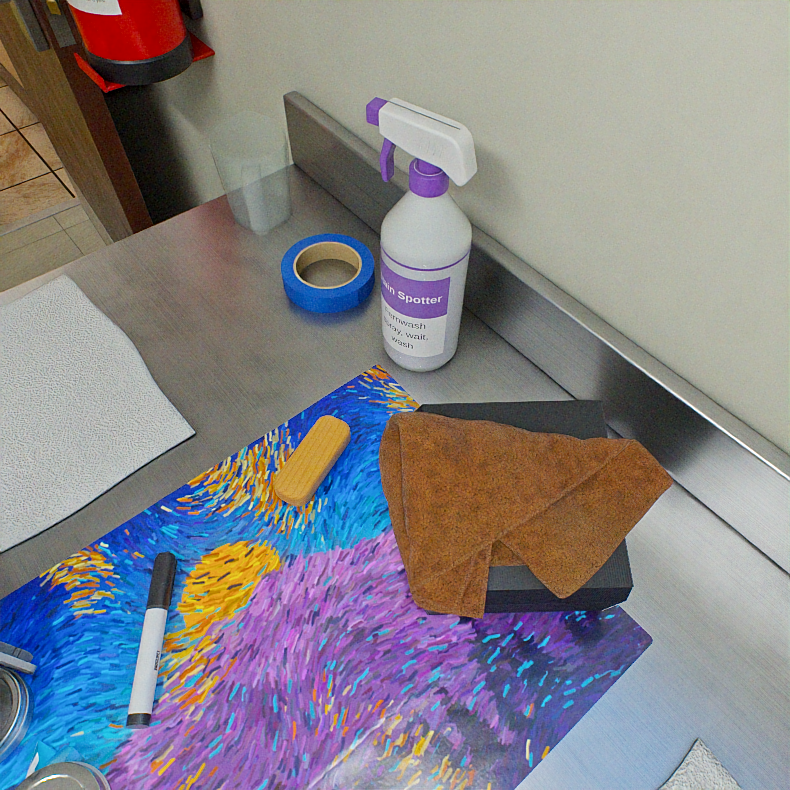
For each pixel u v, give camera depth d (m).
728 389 0.552
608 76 0.489
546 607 0.534
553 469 0.494
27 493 0.617
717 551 0.588
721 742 0.499
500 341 0.735
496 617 0.551
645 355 0.593
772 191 0.437
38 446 0.647
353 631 0.544
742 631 0.547
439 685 0.519
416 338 0.659
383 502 0.614
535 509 0.479
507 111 0.587
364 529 0.598
